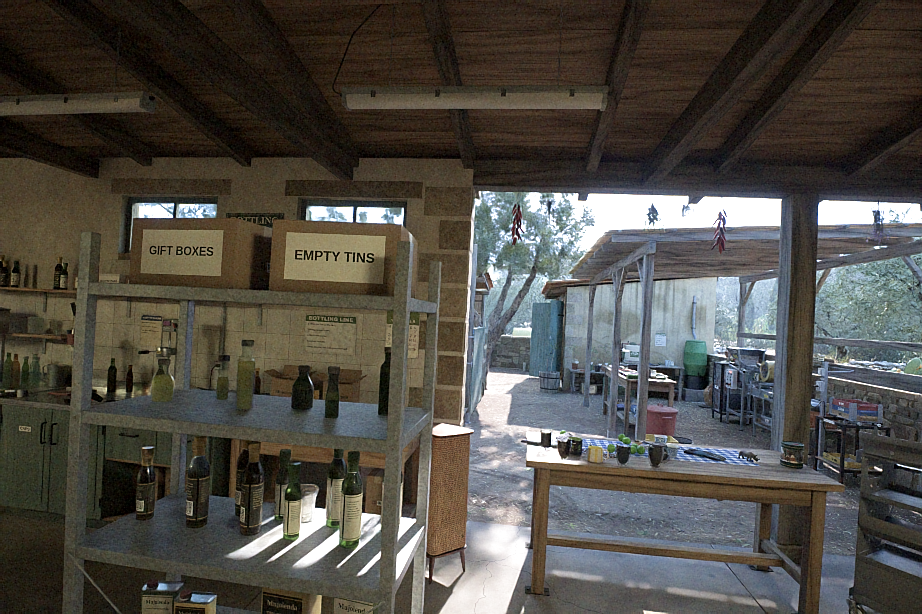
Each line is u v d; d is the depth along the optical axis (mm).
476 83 2946
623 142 3490
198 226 1395
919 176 3373
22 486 3390
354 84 3040
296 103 3291
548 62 2710
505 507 4234
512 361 16337
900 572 2543
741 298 9261
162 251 1418
